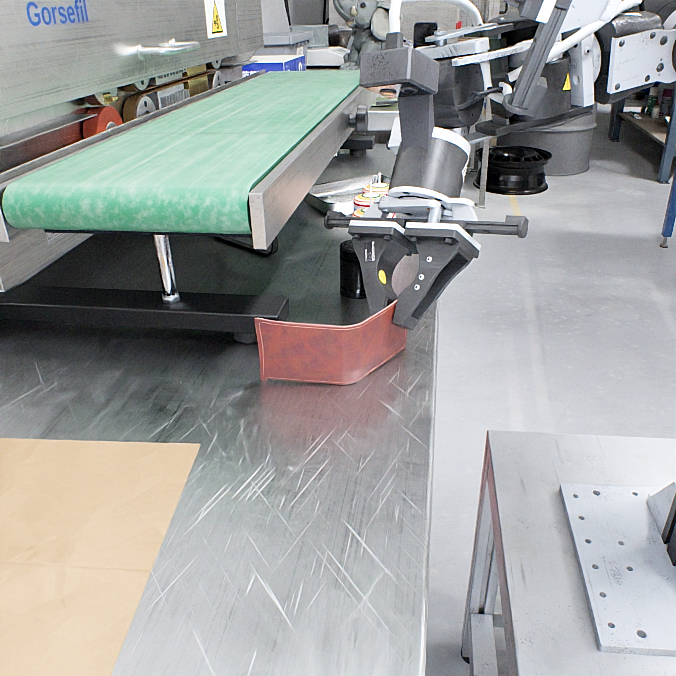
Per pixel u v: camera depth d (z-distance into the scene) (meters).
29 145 0.577
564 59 0.491
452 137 0.468
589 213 3.196
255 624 0.289
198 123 0.664
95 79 0.600
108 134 0.631
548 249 2.750
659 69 0.502
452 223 0.457
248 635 0.284
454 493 1.412
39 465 0.393
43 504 0.361
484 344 2.013
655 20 0.481
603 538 0.660
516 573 0.636
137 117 0.743
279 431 0.421
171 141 0.579
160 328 0.558
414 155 0.469
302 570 0.317
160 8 0.726
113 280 0.658
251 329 0.516
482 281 2.456
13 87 0.482
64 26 0.542
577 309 2.220
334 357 0.453
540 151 3.688
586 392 1.756
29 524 0.347
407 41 2.486
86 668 0.269
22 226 0.464
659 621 0.567
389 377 0.477
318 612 0.294
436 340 0.528
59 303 0.539
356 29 1.755
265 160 0.497
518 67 0.500
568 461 0.788
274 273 0.663
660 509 0.665
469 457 1.522
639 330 2.071
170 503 0.361
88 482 0.378
